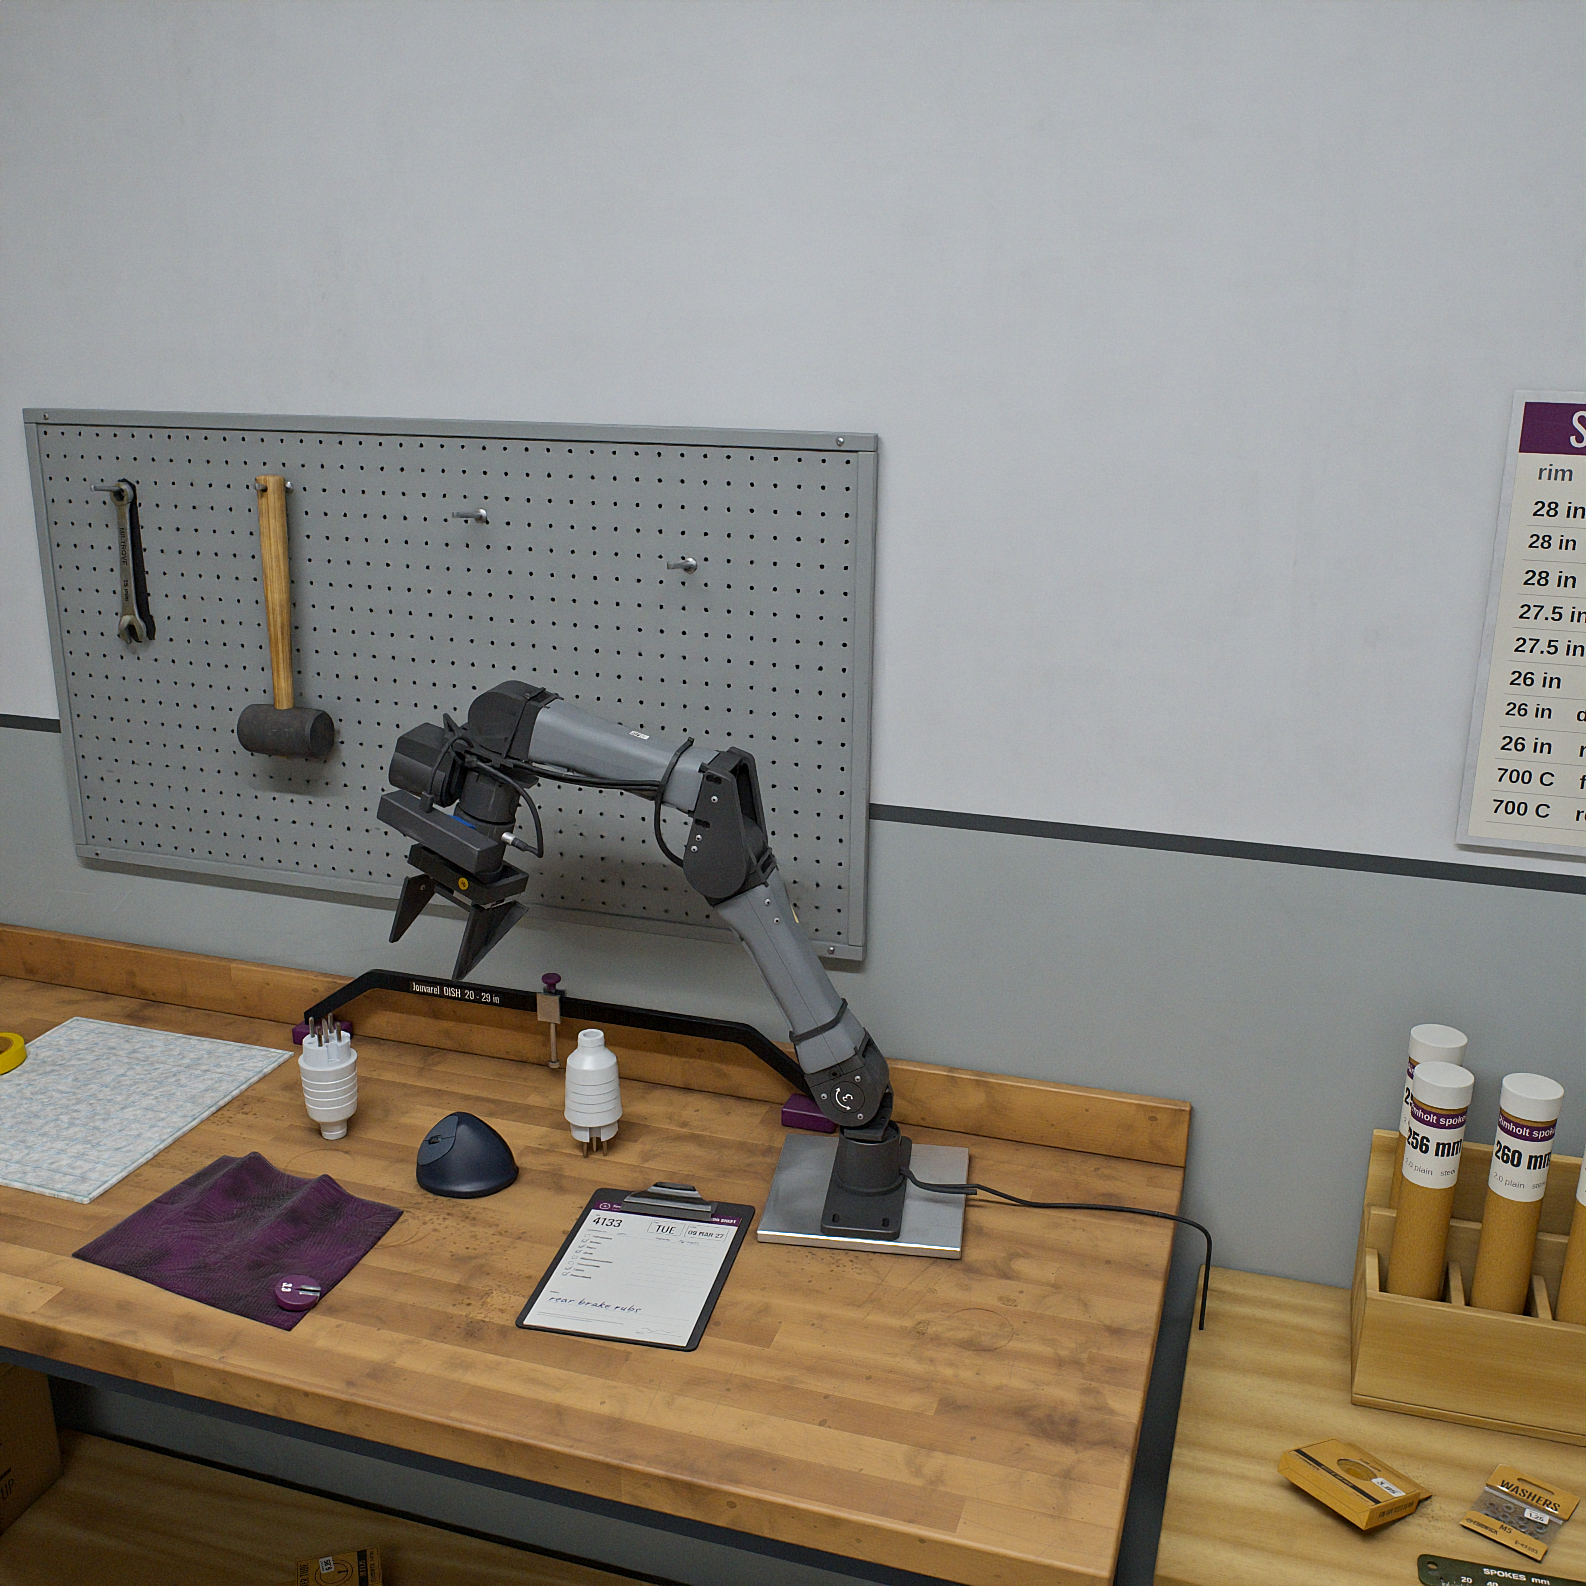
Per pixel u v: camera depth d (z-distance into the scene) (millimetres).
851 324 1585
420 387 1745
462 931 1926
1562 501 1426
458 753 1585
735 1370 1379
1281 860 1603
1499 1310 1477
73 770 2014
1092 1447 1288
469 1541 2133
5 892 2133
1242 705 1573
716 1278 1503
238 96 1714
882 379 1591
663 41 1563
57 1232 1566
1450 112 1376
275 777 1927
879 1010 1786
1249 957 1641
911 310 1564
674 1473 1257
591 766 1547
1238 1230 1729
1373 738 1544
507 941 1910
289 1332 1421
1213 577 1548
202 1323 1431
